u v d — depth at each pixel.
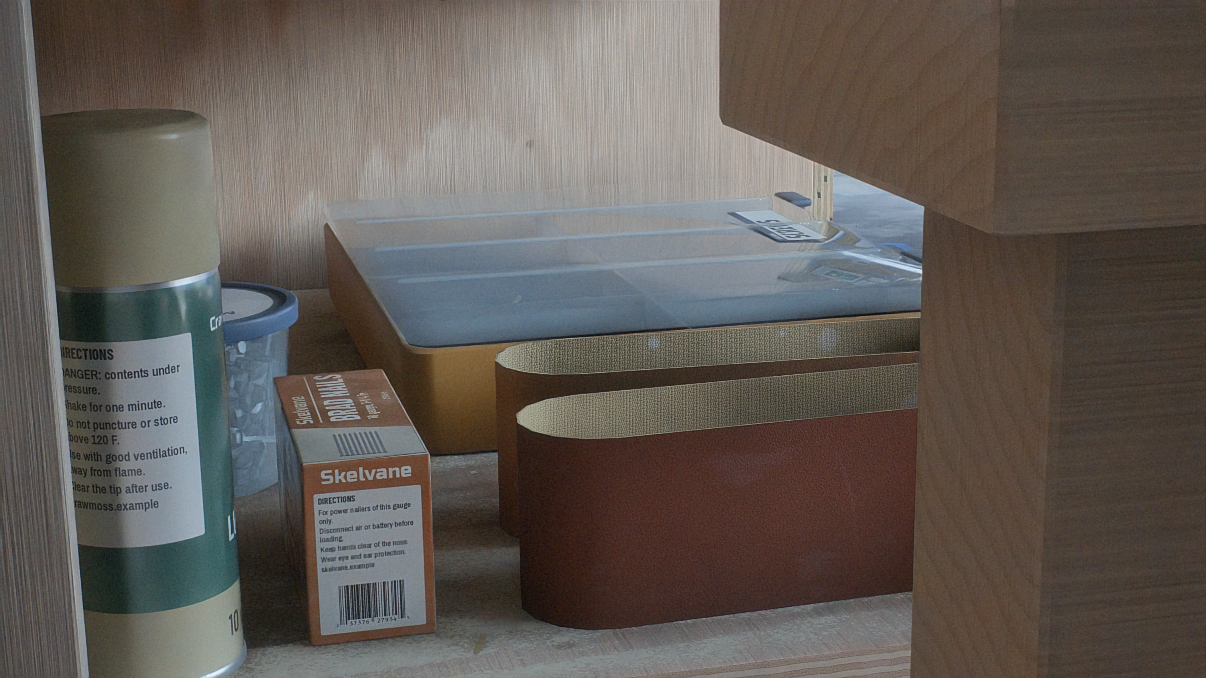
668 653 0.673
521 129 1.306
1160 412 0.212
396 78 1.276
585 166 1.324
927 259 0.238
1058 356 0.207
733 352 0.843
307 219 1.283
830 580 0.717
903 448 0.713
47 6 1.209
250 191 1.269
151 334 0.614
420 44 1.275
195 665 0.647
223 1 1.235
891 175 0.196
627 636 0.690
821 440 0.702
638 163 1.333
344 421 0.718
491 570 0.757
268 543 0.793
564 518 0.688
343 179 1.283
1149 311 0.208
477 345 0.899
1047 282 0.206
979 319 0.224
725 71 0.252
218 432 0.643
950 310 0.232
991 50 0.171
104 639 0.638
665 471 0.687
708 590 0.703
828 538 0.713
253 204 1.272
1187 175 0.177
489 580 0.747
